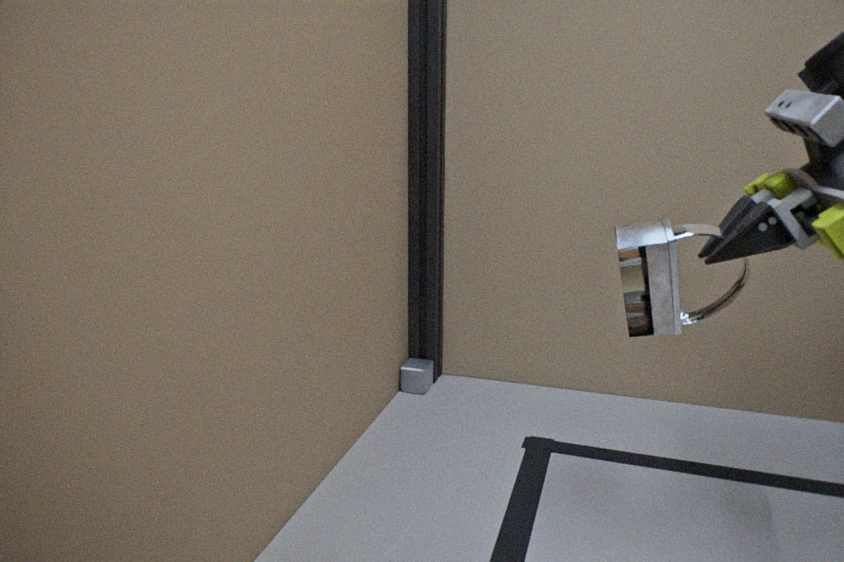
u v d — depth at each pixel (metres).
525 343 0.953
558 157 0.879
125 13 0.396
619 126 0.849
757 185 0.592
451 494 0.694
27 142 0.340
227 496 0.543
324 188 0.666
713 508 0.673
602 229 0.885
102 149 0.387
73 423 0.383
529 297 0.936
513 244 0.925
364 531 0.634
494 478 0.724
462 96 0.897
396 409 0.886
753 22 0.779
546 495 0.693
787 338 0.850
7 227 0.333
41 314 0.356
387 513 0.661
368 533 0.631
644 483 0.716
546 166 0.887
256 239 0.554
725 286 0.857
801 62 0.775
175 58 0.441
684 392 0.904
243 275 0.539
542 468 0.744
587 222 0.888
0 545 0.343
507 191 0.910
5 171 0.329
